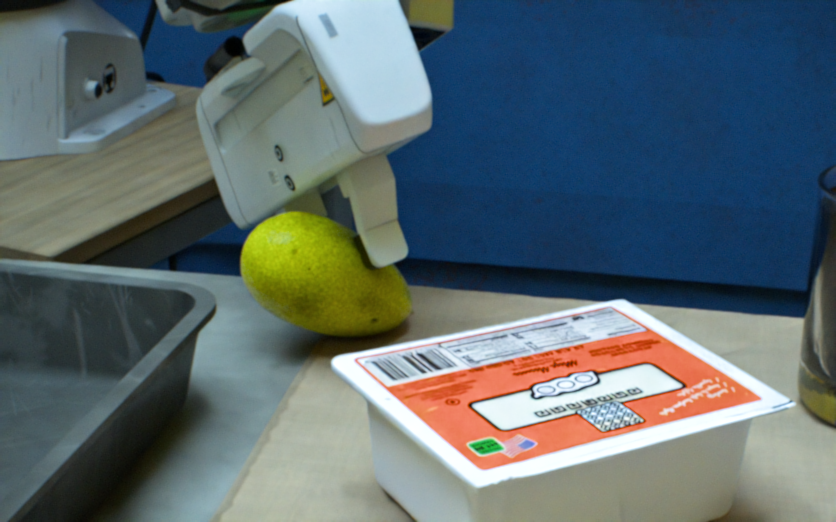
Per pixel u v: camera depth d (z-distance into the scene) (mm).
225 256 1513
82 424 536
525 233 1463
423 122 644
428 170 1446
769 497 614
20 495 488
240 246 1507
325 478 609
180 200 1019
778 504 610
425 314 768
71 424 634
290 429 646
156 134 1138
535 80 1400
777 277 1457
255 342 730
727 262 1456
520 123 1418
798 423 677
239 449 631
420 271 1500
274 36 648
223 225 1079
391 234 693
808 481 628
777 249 1446
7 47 1046
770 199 1426
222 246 1509
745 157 1411
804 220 1431
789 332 768
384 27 639
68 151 1084
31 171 1046
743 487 621
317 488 602
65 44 1062
